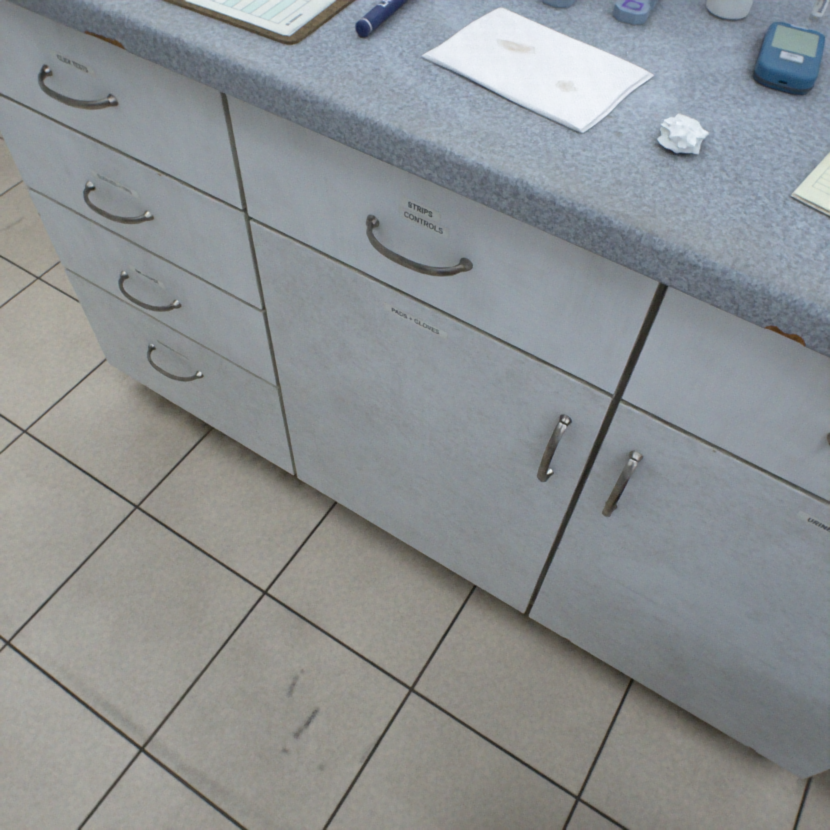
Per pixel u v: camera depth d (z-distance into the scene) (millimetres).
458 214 663
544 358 734
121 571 1317
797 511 688
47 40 817
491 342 762
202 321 1087
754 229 546
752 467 683
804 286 514
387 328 845
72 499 1394
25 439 1464
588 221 560
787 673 887
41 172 1040
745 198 566
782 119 629
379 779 1142
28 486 1405
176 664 1229
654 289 602
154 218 958
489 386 816
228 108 743
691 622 926
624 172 578
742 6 710
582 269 629
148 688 1205
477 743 1178
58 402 1520
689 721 1208
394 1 692
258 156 758
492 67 647
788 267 524
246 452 1468
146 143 851
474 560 1145
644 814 1128
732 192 570
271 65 644
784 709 949
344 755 1160
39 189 1080
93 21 711
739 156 596
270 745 1164
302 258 841
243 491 1418
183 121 785
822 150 606
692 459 718
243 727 1177
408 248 731
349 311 863
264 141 737
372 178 691
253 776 1138
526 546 1023
